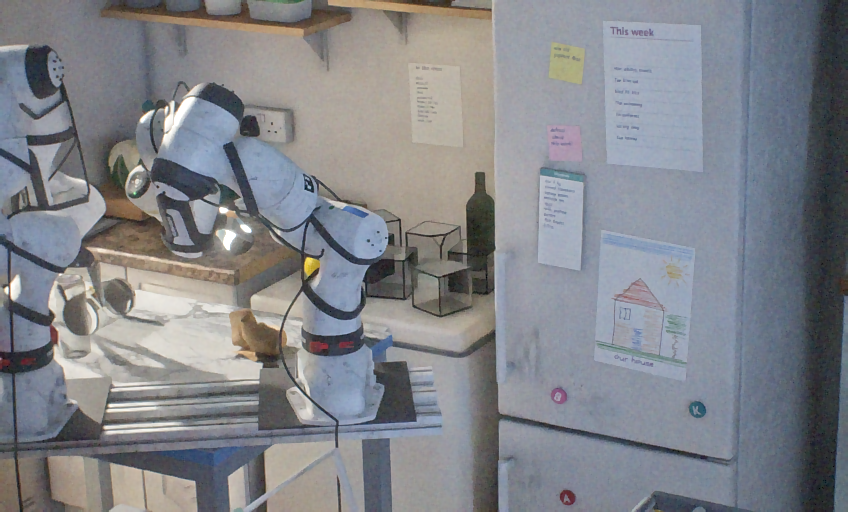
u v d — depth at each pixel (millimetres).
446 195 4782
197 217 3618
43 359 3477
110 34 4989
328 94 4872
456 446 4275
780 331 4044
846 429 4025
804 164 4024
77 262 3930
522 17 3812
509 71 3865
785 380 4124
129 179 3660
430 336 4211
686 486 3951
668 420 3925
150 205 3661
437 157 4761
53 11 4780
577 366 3998
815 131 4057
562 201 3885
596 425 4018
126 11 4847
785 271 4015
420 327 4221
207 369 3849
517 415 4115
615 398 3974
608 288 3901
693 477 3936
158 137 3318
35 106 3591
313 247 3448
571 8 3750
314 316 3493
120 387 3671
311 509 4553
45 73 3453
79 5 4864
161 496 4790
